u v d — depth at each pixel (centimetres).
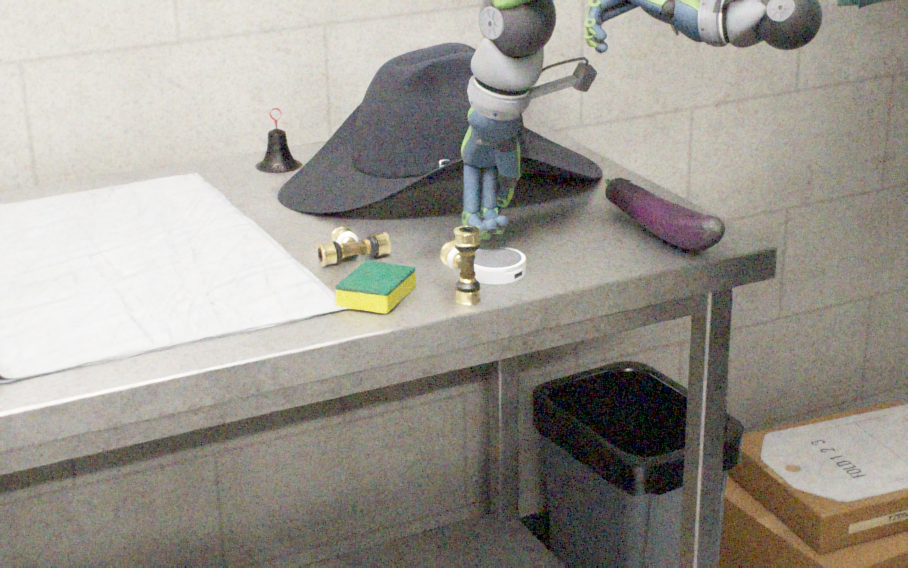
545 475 247.6
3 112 187.3
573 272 161.1
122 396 137.4
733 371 258.6
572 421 226.7
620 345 245.3
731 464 222.8
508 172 161.7
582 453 224.7
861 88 249.7
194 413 146.3
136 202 182.3
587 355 242.9
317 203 179.6
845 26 243.6
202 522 220.9
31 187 189.2
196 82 197.3
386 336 148.1
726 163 242.2
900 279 269.4
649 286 161.0
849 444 253.0
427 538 230.4
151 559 219.1
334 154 192.6
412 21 208.4
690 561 184.2
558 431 229.6
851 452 250.5
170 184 188.6
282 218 177.7
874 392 276.5
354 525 233.5
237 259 164.8
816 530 234.9
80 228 174.2
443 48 184.6
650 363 249.5
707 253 165.7
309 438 224.3
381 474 232.5
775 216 250.8
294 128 205.9
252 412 149.2
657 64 229.5
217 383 141.4
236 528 223.9
